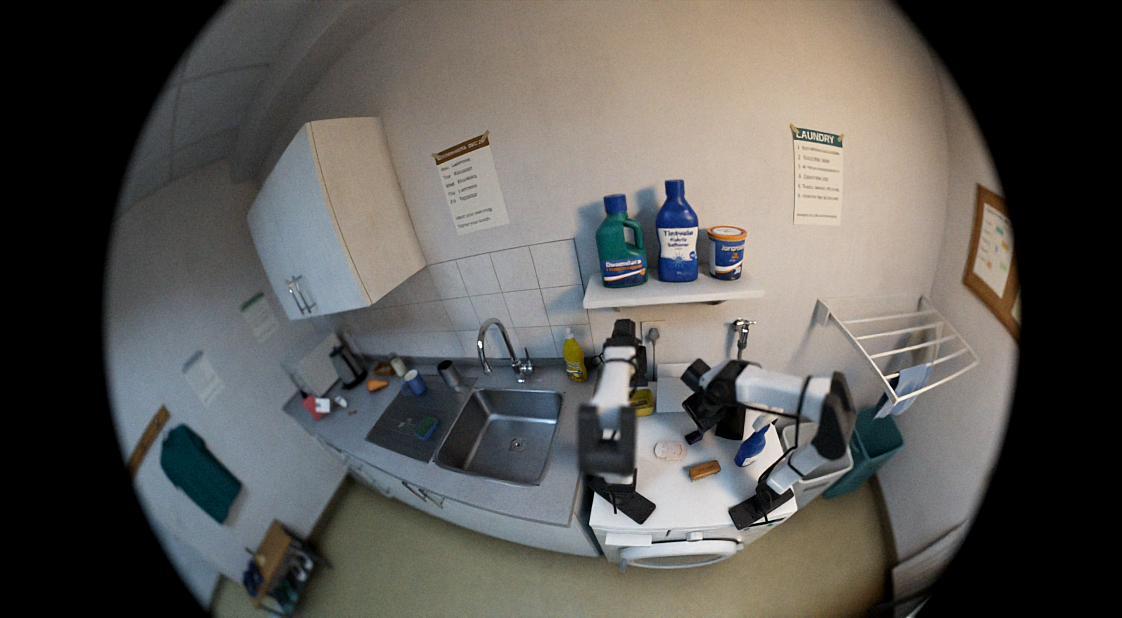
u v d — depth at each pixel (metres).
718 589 0.719
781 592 0.543
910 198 0.339
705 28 0.374
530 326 1.020
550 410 1.031
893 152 0.304
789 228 0.612
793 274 0.680
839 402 0.255
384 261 0.771
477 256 0.905
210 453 0.503
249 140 0.553
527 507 0.611
